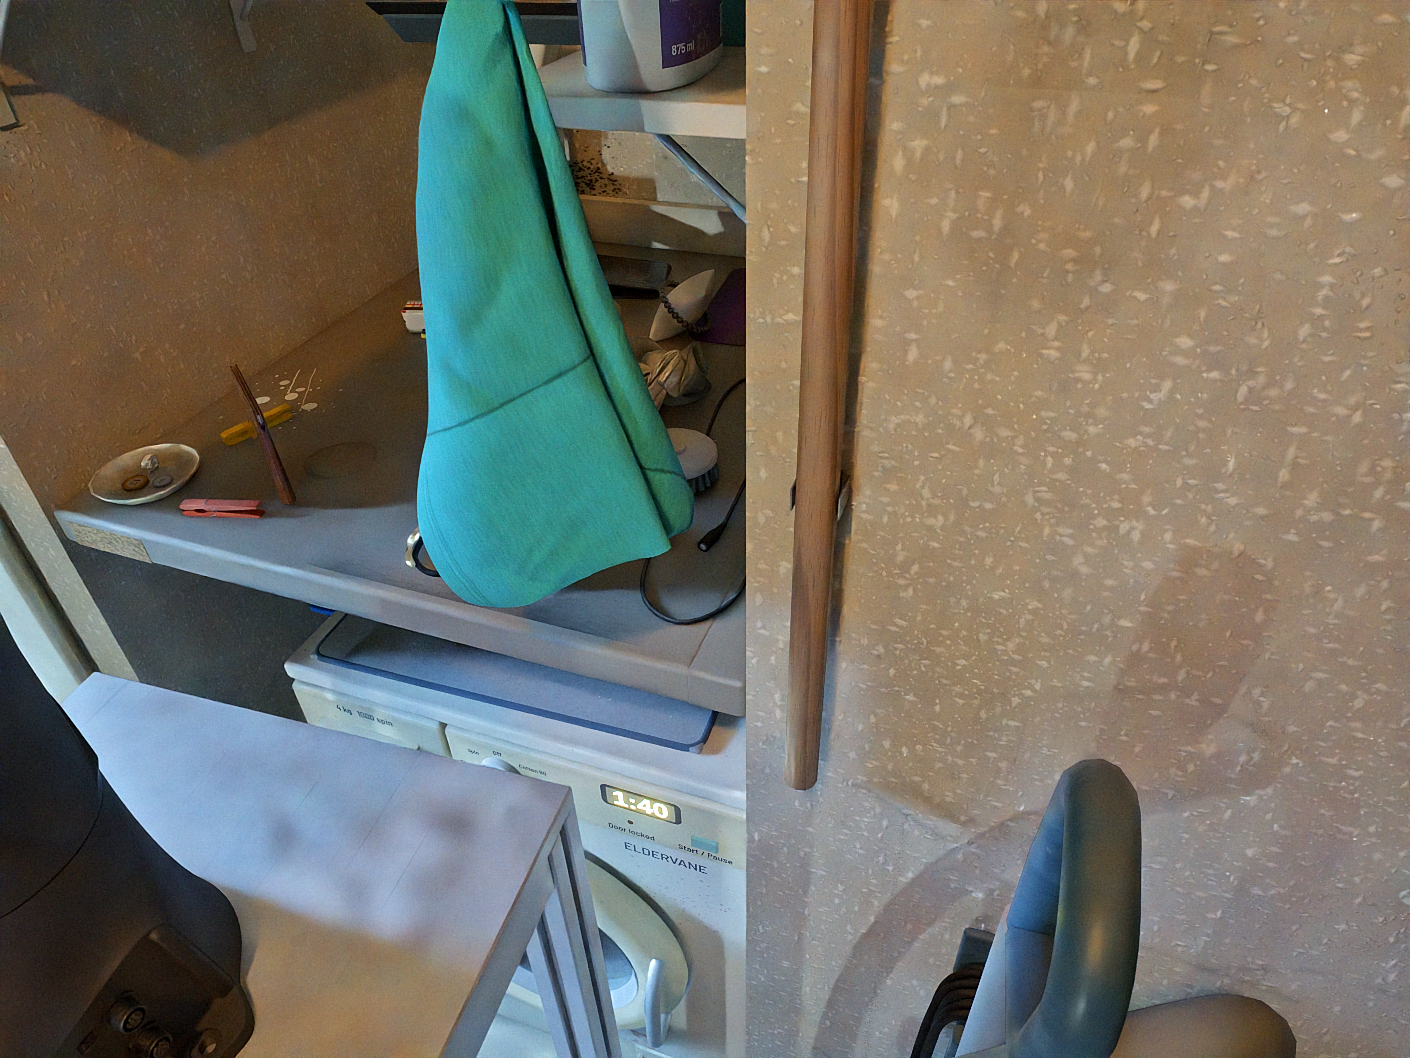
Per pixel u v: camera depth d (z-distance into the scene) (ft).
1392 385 1.226
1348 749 1.589
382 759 2.015
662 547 1.620
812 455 1.503
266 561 2.473
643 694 2.903
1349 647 1.475
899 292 1.396
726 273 3.912
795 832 2.302
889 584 1.734
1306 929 1.881
